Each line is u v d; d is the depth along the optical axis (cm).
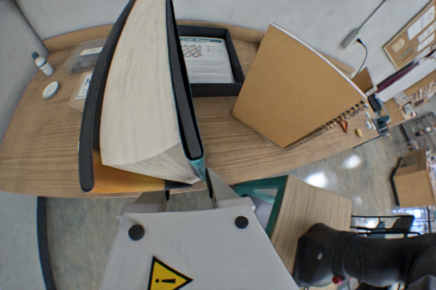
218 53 38.4
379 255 12.5
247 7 36.3
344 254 18.5
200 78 31.7
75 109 18.1
